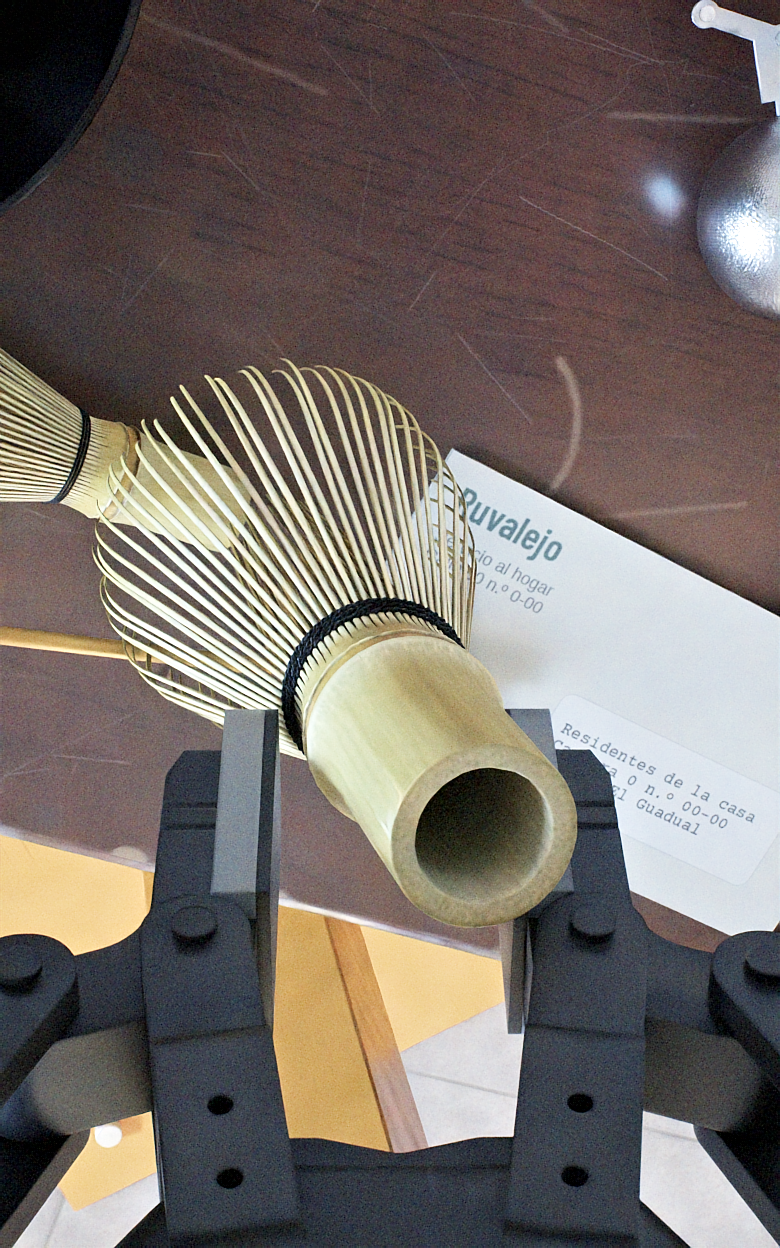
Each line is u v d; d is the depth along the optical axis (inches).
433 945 58.21
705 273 22.05
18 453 21.00
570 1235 7.61
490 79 20.96
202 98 20.56
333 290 21.45
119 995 9.21
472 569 12.27
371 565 10.99
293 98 20.70
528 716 10.61
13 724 22.58
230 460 11.90
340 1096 39.90
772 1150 9.30
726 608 23.39
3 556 21.88
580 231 21.66
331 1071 40.67
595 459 22.59
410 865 9.15
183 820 10.17
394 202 21.23
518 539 22.70
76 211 20.74
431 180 21.22
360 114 20.86
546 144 21.28
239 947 9.17
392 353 21.79
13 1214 8.99
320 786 10.31
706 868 24.59
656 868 24.46
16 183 17.59
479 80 20.94
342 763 9.85
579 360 22.16
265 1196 7.82
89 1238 60.33
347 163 21.01
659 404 22.49
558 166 21.38
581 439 22.48
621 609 23.20
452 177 21.24
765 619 23.52
